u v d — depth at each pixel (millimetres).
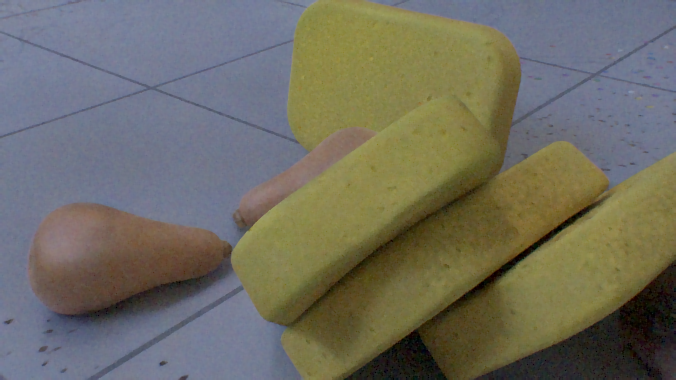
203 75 879
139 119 772
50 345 479
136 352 472
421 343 478
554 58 926
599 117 776
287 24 1046
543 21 1053
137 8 1105
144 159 696
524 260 378
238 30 1023
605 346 478
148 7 1110
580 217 426
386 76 626
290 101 685
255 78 872
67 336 486
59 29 1018
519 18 1066
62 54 935
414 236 361
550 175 423
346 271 363
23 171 675
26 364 465
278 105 804
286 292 334
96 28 1024
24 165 685
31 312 507
